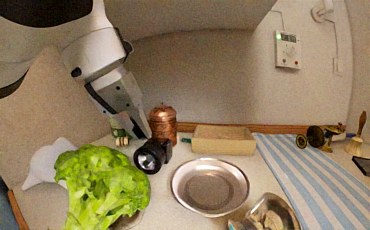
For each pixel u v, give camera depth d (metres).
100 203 0.099
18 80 0.058
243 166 0.263
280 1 0.287
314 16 0.248
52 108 0.233
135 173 0.118
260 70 0.392
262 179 0.209
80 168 0.088
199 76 0.449
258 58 0.382
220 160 0.258
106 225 0.097
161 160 0.237
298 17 0.286
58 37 0.071
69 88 0.288
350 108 0.290
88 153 0.103
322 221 0.075
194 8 0.260
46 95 0.211
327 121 0.354
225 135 0.398
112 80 0.142
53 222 0.083
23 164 0.133
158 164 0.232
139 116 0.201
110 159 0.112
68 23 0.059
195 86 0.462
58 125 0.254
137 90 0.187
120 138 0.379
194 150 0.339
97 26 0.098
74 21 0.066
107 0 0.177
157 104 0.514
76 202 0.078
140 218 0.140
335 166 0.163
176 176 0.222
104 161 0.106
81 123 0.343
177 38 0.427
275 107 0.411
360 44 0.169
